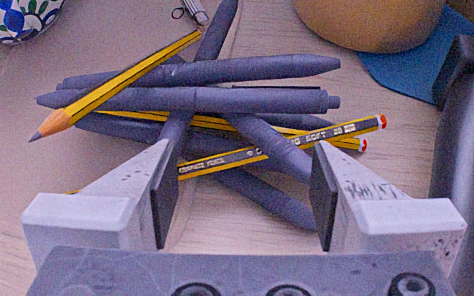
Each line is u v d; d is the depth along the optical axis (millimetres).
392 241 78
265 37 254
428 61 233
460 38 177
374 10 205
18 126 222
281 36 254
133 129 189
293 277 66
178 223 187
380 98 224
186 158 198
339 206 103
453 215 80
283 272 67
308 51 246
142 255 71
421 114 217
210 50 197
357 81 231
